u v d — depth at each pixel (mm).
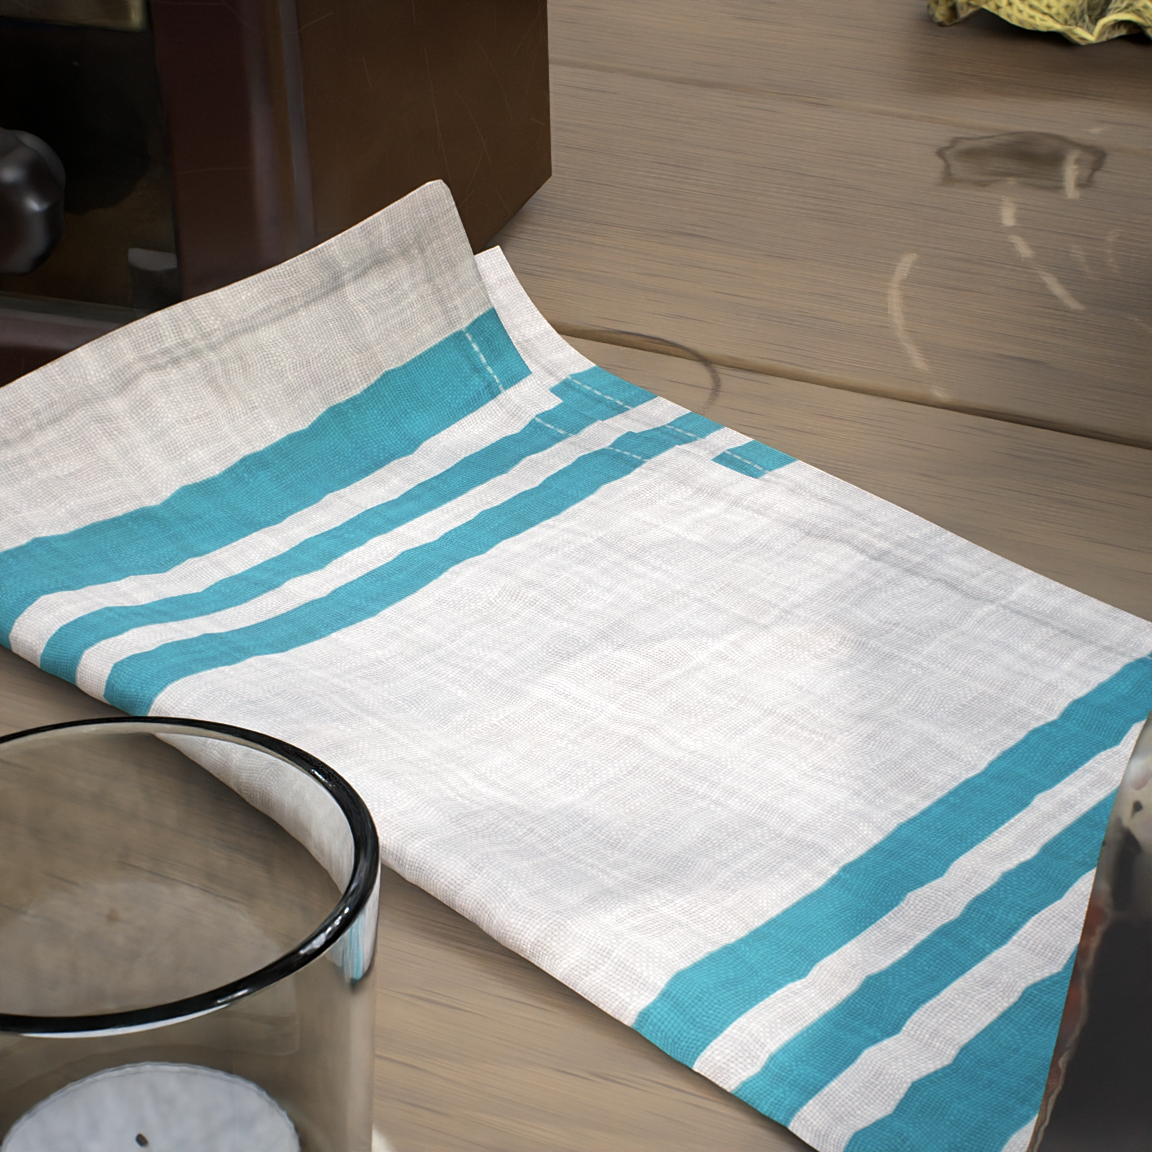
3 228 514
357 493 541
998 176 678
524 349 584
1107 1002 293
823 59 749
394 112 564
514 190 640
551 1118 390
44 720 479
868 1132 384
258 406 538
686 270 634
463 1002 412
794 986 409
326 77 530
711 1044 397
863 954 417
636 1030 402
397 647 492
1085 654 488
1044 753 462
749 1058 395
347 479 544
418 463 550
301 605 505
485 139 617
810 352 597
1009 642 491
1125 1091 293
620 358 596
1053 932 421
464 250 551
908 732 467
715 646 491
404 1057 402
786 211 662
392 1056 402
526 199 649
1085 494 541
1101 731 467
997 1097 389
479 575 510
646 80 738
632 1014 403
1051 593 506
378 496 541
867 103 721
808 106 720
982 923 423
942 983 411
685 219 659
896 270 632
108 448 533
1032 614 499
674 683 481
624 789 454
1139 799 289
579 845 439
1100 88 728
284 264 526
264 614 501
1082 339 600
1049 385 582
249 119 509
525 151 643
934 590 507
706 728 470
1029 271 630
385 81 557
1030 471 550
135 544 519
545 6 638
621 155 693
